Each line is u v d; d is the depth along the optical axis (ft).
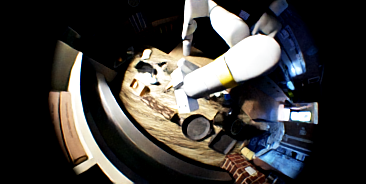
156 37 2.377
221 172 0.850
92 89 0.716
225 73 0.306
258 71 0.190
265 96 5.402
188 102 0.556
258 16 0.870
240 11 1.148
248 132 1.690
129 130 0.841
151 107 1.442
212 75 0.373
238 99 4.998
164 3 1.056
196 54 2.627
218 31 0.376
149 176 0.528
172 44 3.446
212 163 1.414
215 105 1.816
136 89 1.733
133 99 1.678
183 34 1.415
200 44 4.450
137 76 1.818
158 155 0.795
